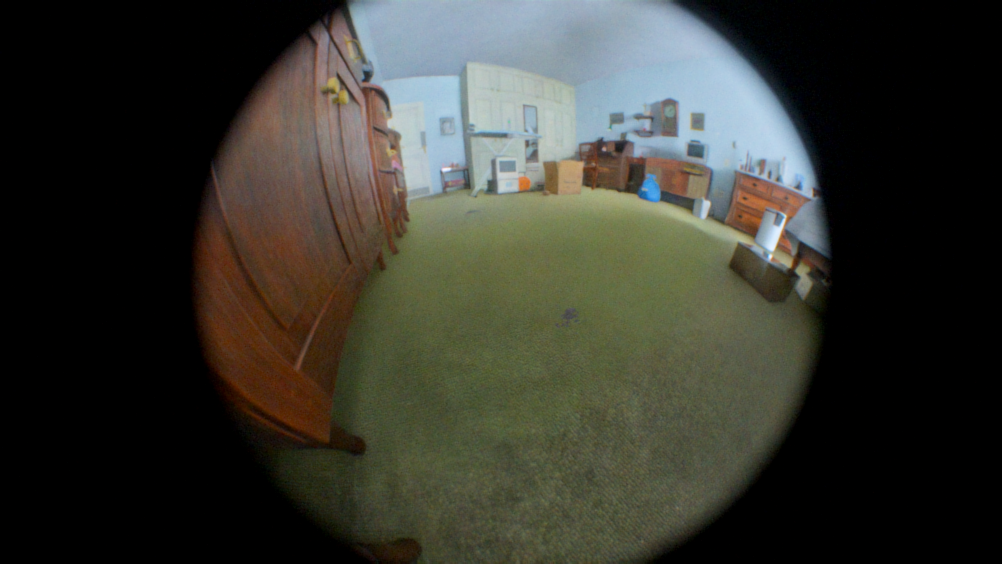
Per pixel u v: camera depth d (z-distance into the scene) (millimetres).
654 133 2120
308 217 138
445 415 203
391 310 399
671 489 73
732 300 324
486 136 2071
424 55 1475
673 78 1206
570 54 1694
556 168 1934
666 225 1020
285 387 57
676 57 866
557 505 98
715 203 1675
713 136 1241
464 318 376
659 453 120
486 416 205
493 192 2387
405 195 1268
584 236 777
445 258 639
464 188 3837
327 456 101
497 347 311
